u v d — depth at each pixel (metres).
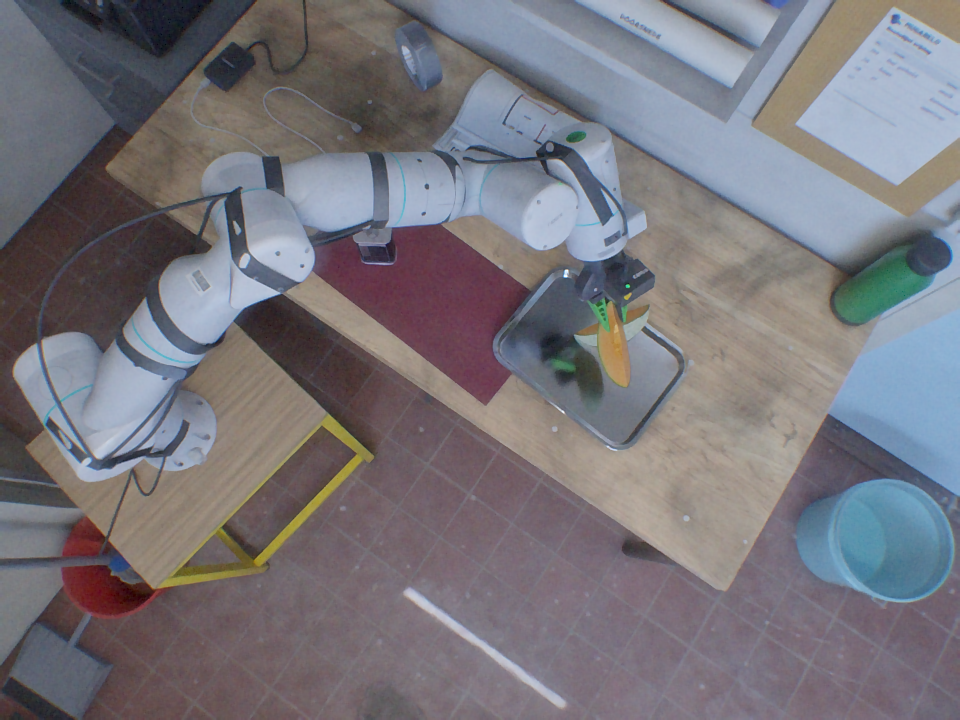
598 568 2.036
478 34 1.542
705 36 0.873
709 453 1.360
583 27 0.932
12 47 1.921
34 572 1.838
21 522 1.652
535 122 1.458
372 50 1.588
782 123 1.217
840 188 1.280
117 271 2.267
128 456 0.992
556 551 2.048
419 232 1.471
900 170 1.146
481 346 1.410
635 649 1.981
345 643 1.985
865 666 1.968
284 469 2.108
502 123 1.482
